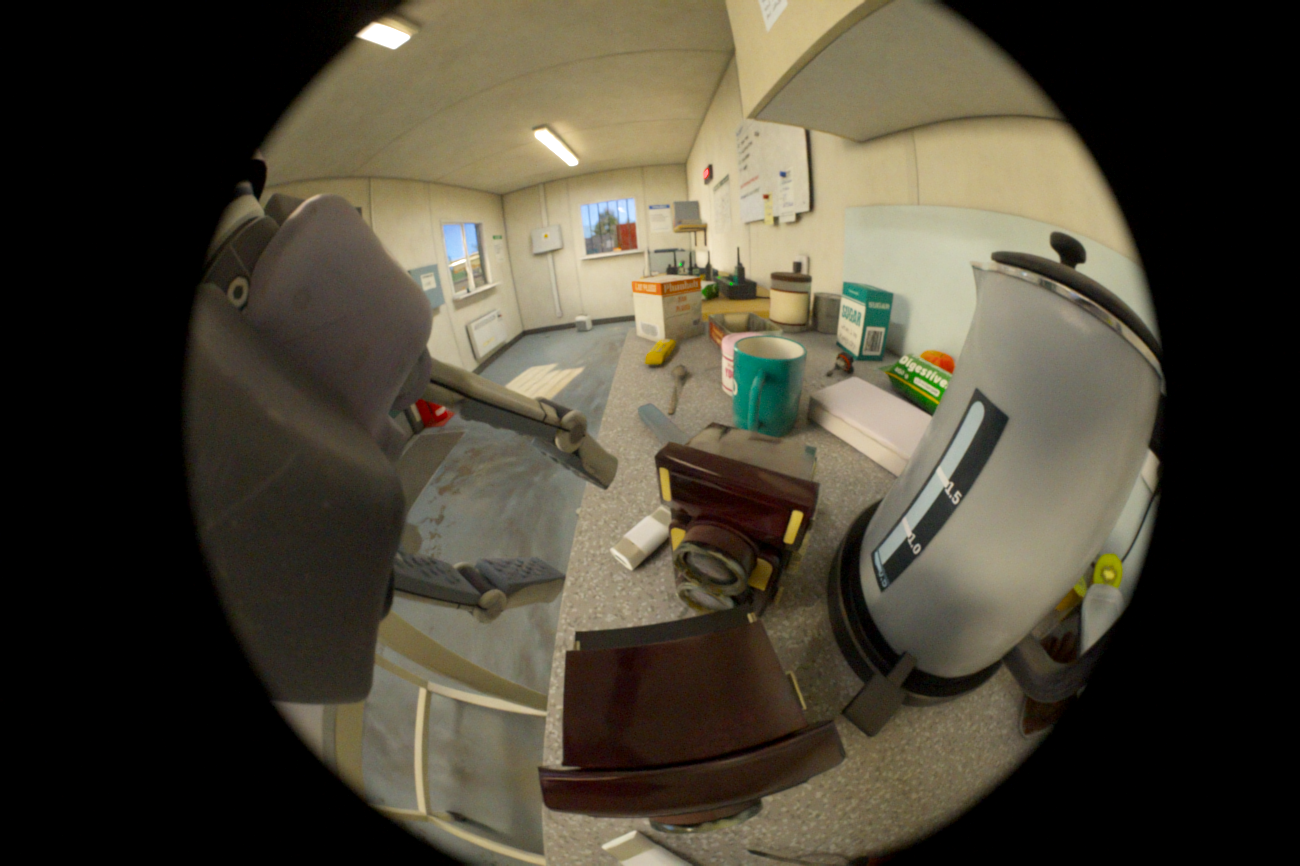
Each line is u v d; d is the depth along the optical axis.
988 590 0.058
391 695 0.433
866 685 0.084
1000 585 0.054
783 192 0.879
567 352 3.497
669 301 0.582
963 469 0.081
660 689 0.054
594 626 0.163
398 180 1.340
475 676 0.229
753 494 0.104
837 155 0.537
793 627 0.152
